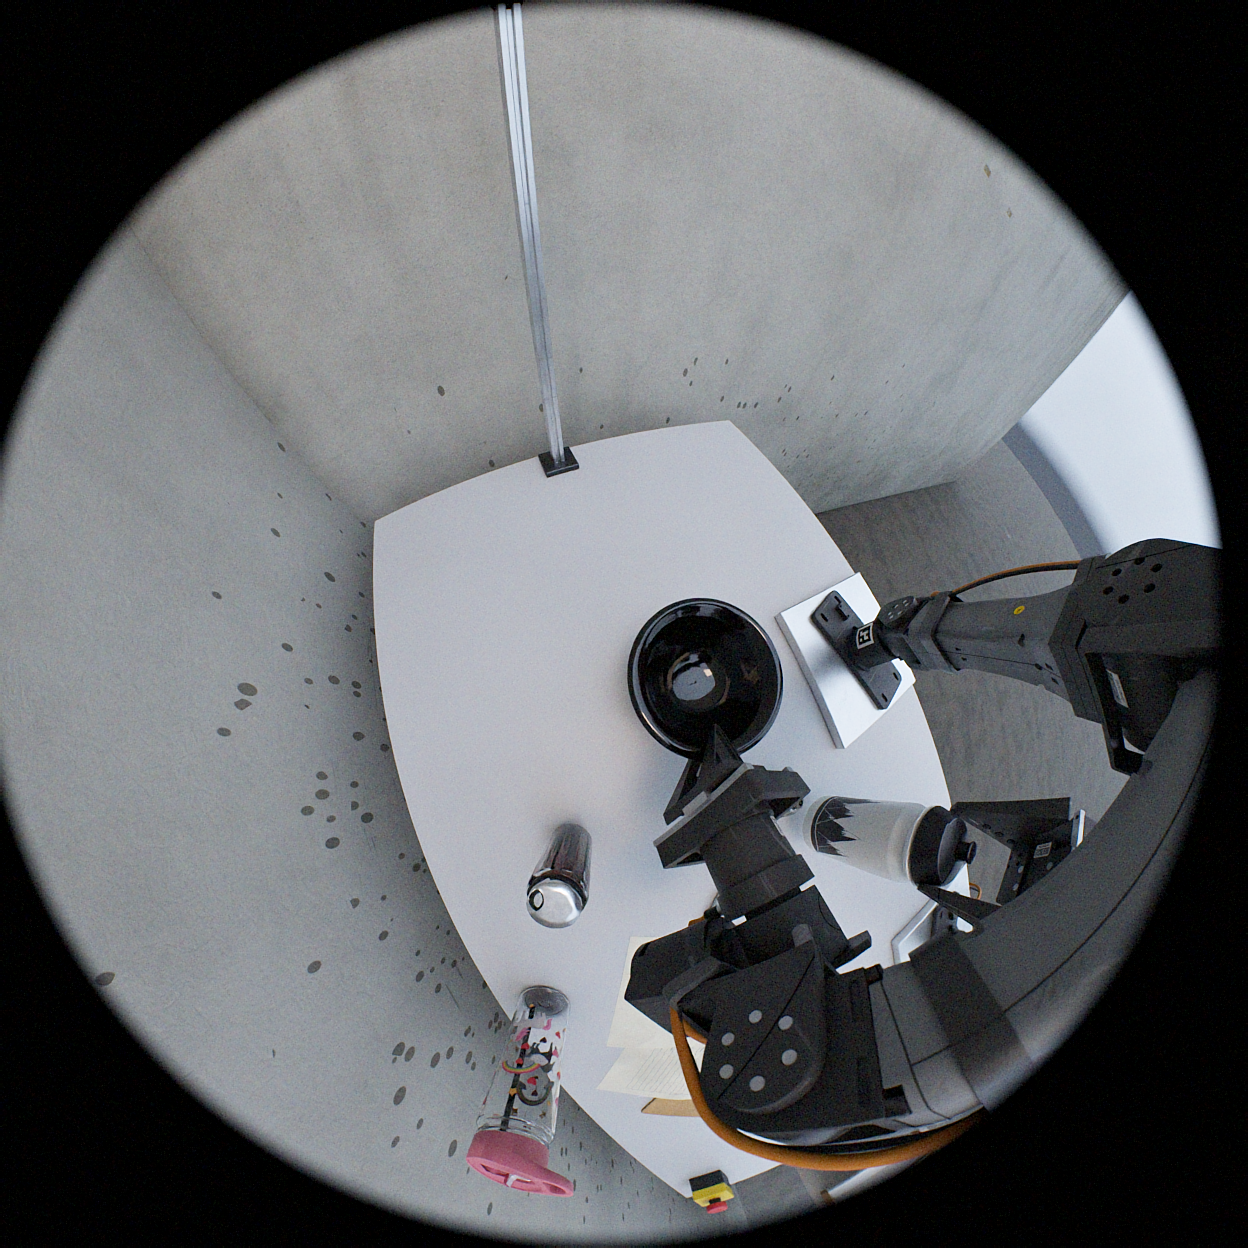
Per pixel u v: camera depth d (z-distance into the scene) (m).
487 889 0.261
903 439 0.913
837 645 0.340
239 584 0.213
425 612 0.385
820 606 0.360
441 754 0.319
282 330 0.165
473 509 0.450
